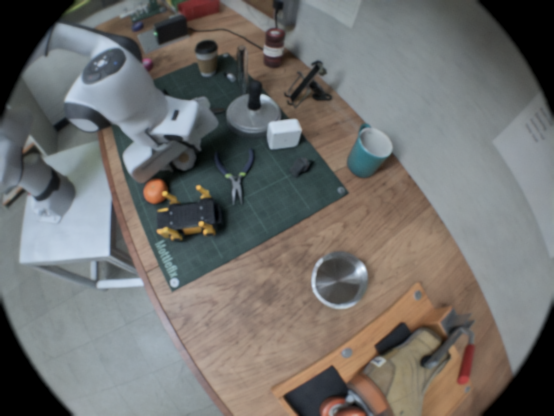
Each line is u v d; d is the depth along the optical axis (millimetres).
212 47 591
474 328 468
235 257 495
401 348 371
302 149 606
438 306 489
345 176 593
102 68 237
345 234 538
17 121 361
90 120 295
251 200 544
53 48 245
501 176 368
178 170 556
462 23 271
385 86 543
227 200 539
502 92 284
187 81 673
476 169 424
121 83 259
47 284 1165
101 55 242
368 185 590
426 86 440
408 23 376
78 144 1594
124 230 494
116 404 954
